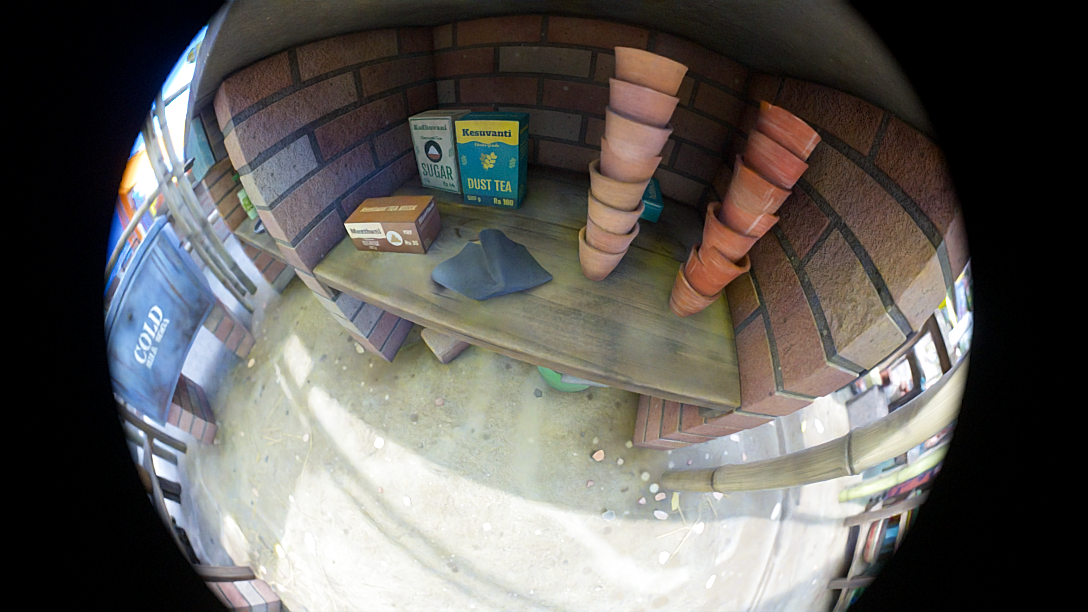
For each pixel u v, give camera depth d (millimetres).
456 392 649
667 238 434
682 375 273
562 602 312
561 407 645
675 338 304
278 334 671
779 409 218
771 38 76
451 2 181
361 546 337
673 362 283
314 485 405
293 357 631
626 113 167
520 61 389
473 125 325
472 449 562
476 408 628
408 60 330
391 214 328
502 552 403
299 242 299
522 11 274
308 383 590
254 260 598
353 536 349
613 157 209
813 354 150
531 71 406
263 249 390
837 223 126
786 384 180
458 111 368
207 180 240
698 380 268
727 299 365
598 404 653
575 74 392
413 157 515
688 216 499
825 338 138
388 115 377
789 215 212
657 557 380
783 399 196
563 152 559
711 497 467
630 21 252
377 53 251
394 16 178
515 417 622
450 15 256
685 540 400
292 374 593
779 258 233
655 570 354
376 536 370
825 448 133
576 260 377
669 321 320
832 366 126
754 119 271
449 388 654
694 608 233
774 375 206
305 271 354
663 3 127
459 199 467
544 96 451
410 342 726
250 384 518
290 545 236
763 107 110
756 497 435
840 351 112
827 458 120
